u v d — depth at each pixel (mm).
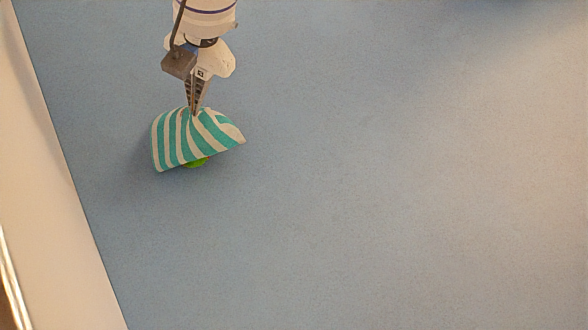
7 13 1404
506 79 1541
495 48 1579
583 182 1424
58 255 790
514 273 1335
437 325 1290
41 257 669
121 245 1364
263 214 1394
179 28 1161
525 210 1396
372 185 1422
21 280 532
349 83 1535
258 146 1464
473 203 1404
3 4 1387
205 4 1105
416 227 1380
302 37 1592
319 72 1548
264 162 1447
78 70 1554
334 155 1454
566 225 1380
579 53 1575
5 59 1040
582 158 1450
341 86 1531
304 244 1365
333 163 1445
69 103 1514
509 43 1586
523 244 1363
